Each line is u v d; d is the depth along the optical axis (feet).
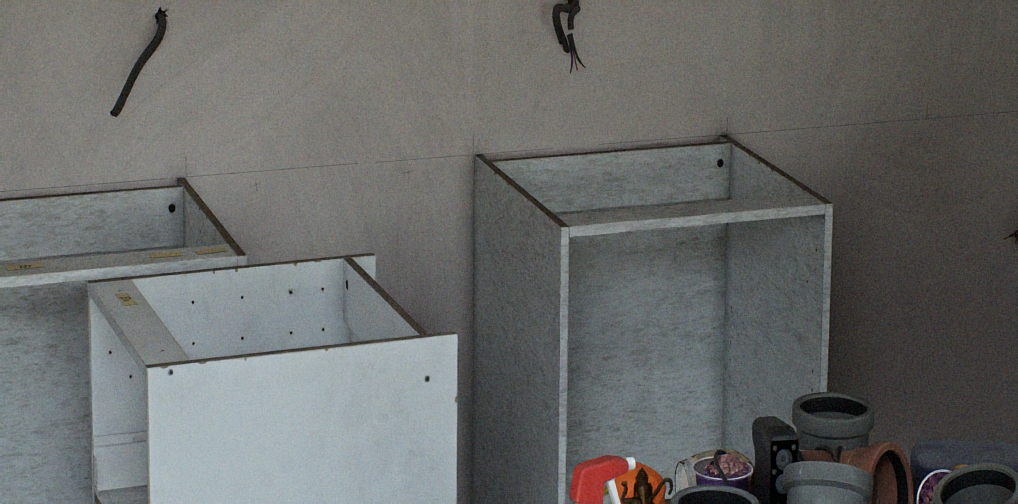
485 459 19.794
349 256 17.302
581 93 19.850
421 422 15.914
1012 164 21.111
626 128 20.014
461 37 19.475
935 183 20.924
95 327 16.781
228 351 17.108
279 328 17.198
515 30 19.597
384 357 15.759
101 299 16.425
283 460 15.658
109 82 18.715
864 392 21.058
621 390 20.176
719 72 20.172
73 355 18.787
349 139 19.345
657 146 20.120
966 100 20.879
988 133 20.993
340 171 19.367
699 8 20.027
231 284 17.035
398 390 15.827
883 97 20.646
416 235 19.640
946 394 21.296
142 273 17.109
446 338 15.872
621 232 18.114
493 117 19.664
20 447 18.786
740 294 20.033
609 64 19.879
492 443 19.615
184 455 15.445
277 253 19.327
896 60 20.624
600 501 12.739
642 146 20.081
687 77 20.096
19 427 18.757
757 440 13.660
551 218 18.154
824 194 20.635
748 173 19.775
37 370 18.725
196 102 18.938
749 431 20.010
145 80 18.793
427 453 15.963
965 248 21.113
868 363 21.023
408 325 16.056
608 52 19.859
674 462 20.426
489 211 19.393
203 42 18.876
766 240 19.533
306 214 19.344
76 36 18.584
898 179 20.815
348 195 19.419
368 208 19.485
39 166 18.665
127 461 16.955
